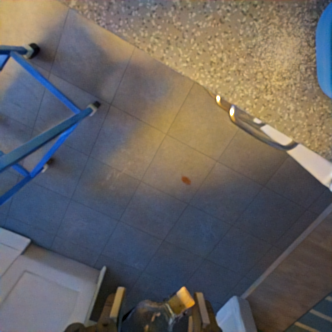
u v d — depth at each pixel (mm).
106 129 1218
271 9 224
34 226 1487
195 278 1631
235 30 232
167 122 1194
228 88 254
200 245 1511
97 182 1346
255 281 1626
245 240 1484
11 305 1160
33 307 1199
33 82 1134
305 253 1513
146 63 1086
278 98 257
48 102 1170
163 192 1360
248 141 1222
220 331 164
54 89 948
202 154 1259
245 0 222
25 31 1047
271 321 1791
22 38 1058
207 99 1143
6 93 1158
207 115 1174
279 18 227
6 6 1010
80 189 1368
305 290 1647
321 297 1671
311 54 239
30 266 1355
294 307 1721
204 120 1185
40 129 1228
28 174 1113
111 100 1158
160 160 1280
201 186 1337
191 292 1688
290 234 1456
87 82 1127
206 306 195
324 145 277
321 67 217
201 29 232
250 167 1281
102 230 1485
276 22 228
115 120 1197
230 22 229
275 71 246
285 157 1252
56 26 1035
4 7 1012
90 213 1434
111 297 195
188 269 1598
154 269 1607
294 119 265
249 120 521
